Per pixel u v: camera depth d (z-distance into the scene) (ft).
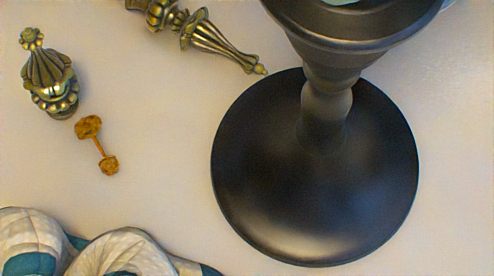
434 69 1.497
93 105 1.480
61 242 1.289
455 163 1.444
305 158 1.320
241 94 1.466
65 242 1.348
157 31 1.494
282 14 0.874
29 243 1.250
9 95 1.487
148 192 1.431
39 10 1.538
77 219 1.417
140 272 1.256
